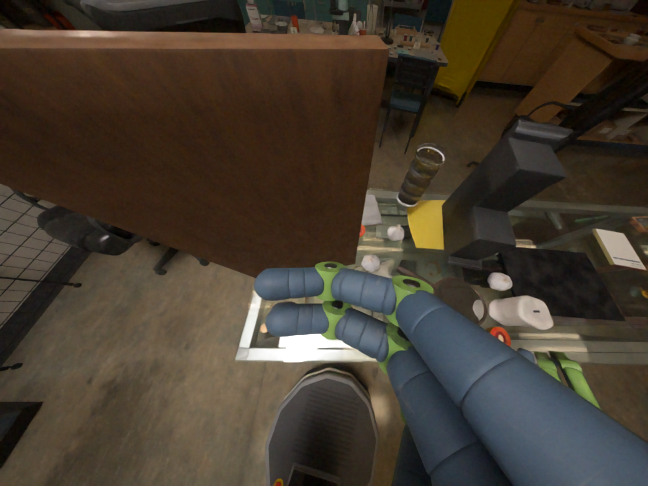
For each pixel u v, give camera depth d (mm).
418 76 1426
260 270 276
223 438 909
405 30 1801
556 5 2273
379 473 891
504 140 289
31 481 804
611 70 1887
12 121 64
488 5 1853
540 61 2703
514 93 3062
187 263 1310
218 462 870
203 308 1179
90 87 61
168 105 70
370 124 99
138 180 95
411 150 2123
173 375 1010
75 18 2355
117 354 1036
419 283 53
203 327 1129
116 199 102
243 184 115
